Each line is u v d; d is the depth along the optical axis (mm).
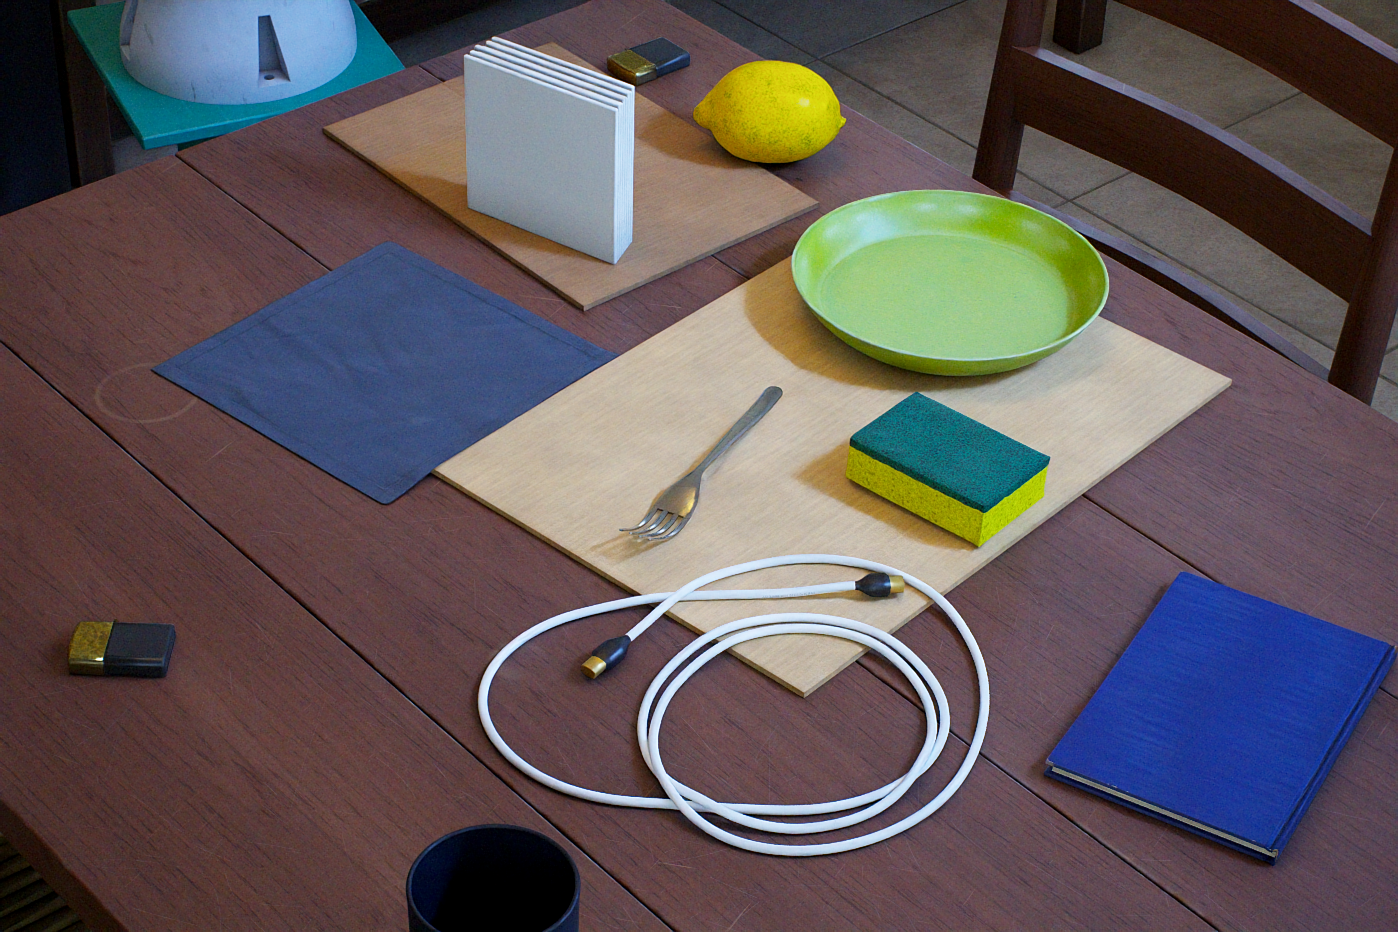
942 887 1445
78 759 1504
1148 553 1670
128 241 1913
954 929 1422
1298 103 3646
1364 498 1719
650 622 1594
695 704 1552
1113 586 1645
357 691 1553
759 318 1852
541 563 1647
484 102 1891
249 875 1438
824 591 1618
